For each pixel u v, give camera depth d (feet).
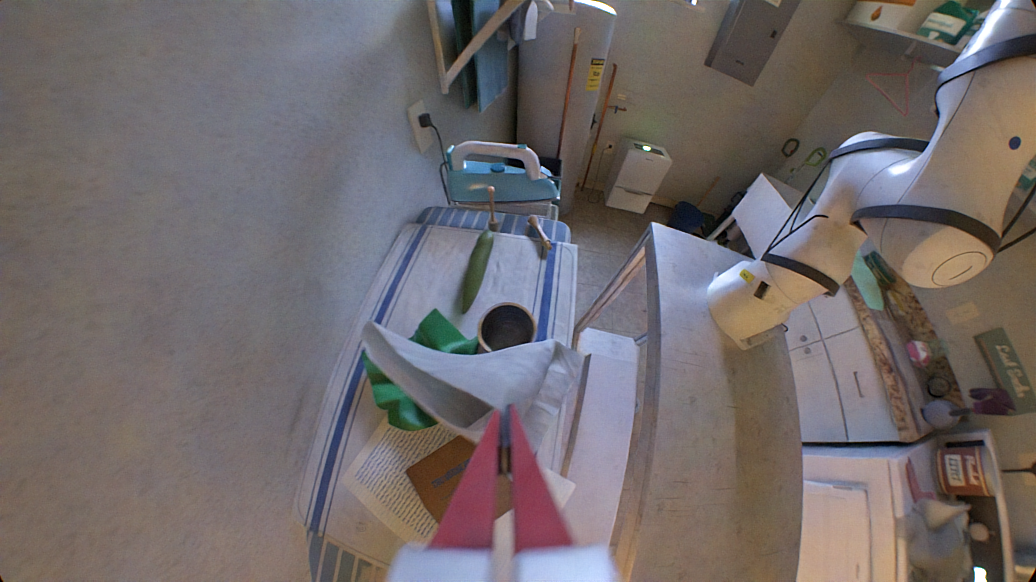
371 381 0.925
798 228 0.662
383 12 0.686
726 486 0.709
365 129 0.944
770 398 0.914
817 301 1.969
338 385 0.966
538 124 3.671
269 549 0.442
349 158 0.909
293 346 0.770
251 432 0.528
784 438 0.782
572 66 2.556
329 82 0.633
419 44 1.050
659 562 0.566
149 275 0.232
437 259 1.389
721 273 1.337
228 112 0.332
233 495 0.388
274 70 0.405
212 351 0.418
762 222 3.019
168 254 0.276
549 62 2.652
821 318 1.877
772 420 0.847
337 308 1.042
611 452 2.511
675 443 0.849
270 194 0.570
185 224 0.310
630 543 0.666
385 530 0.649
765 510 0.603
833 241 0.527
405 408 0.893
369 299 1.228
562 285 1.316
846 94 1.616
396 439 0.870
